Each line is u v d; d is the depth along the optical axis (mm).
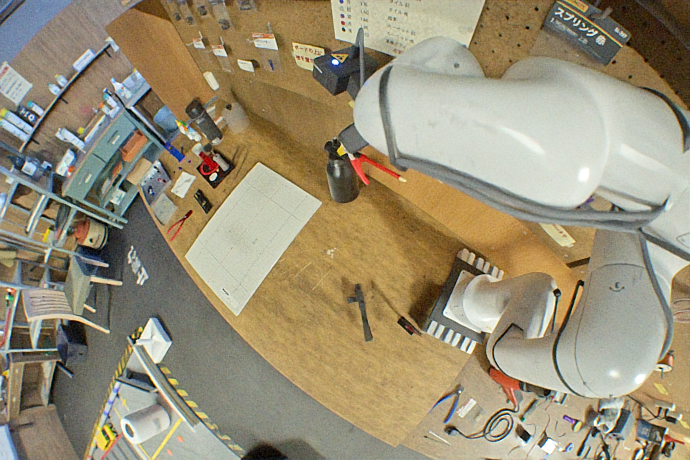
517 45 151
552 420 396
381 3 179
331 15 249
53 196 776
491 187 97
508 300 303
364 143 240
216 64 584
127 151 1440
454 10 142
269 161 709
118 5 578
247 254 603
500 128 75
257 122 777
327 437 1041
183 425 1032
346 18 224
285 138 736
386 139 123
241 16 322
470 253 542
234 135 766
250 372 1199
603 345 66
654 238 50
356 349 522
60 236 945
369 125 135
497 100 71
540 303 227
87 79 774
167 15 397
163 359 1211
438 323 498
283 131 749
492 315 353
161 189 718
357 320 545
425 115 99
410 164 126
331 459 979
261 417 1092
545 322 217
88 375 1089
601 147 51
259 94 628
